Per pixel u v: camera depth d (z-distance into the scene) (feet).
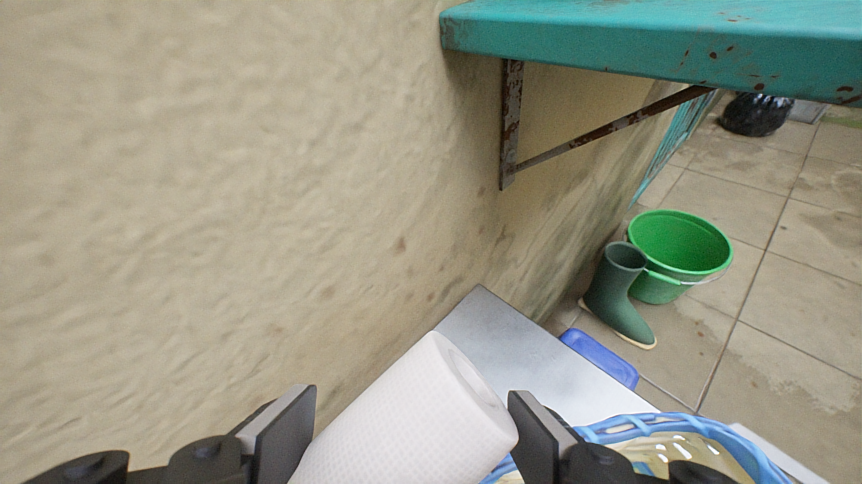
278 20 0.400
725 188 4.577
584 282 3.865
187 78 0.364
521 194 1.259
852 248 3.629
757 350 3.053
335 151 0.552
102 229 0.375
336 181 0.584
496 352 1.014
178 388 0.557
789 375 2.871
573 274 3.427
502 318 1.093
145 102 0.348
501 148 0.948
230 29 0.370
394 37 0.527
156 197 0.398
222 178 0.442
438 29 0.583
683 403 2.852
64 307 0.385
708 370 3.001
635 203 4.664
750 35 0.303
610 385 0.897
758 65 0.312
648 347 3.193
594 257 4.025
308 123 0.492
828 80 0.286
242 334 0.600
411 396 0.270
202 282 0.494
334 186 0.586
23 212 0.323
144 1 0.313
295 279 0.628
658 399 2.903
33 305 0.364
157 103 0.356
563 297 3.744
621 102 1.623
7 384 0.382
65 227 0.351
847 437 2.521
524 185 1.236
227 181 0.449
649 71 0.381
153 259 0.430
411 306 1.046
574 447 0.222
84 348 0.422
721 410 2.771
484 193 1.028
